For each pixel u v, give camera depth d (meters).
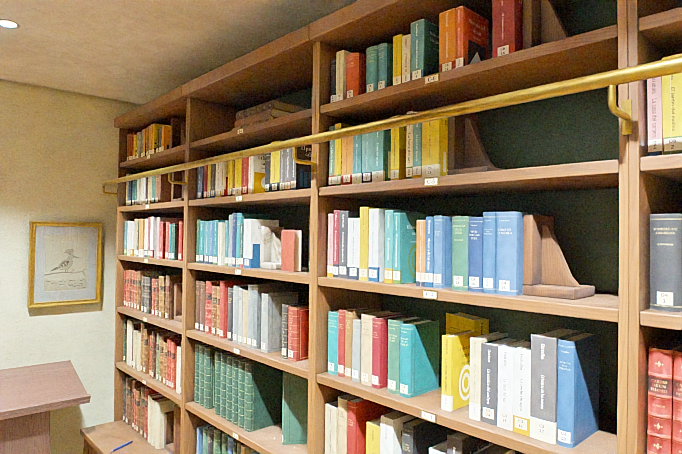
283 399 1.656
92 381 2.951
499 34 1.069
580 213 1.168
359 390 1.308
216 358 1.929
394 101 1.312
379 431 1.297
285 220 2.025
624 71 0.770
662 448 0.824
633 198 0.835
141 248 2.519
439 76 1.141
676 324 0.787
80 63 2.393
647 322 0.818
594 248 1.143
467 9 1.151
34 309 2.748
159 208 2.313
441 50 1.181
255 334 1.738
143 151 2.527
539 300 0.962
